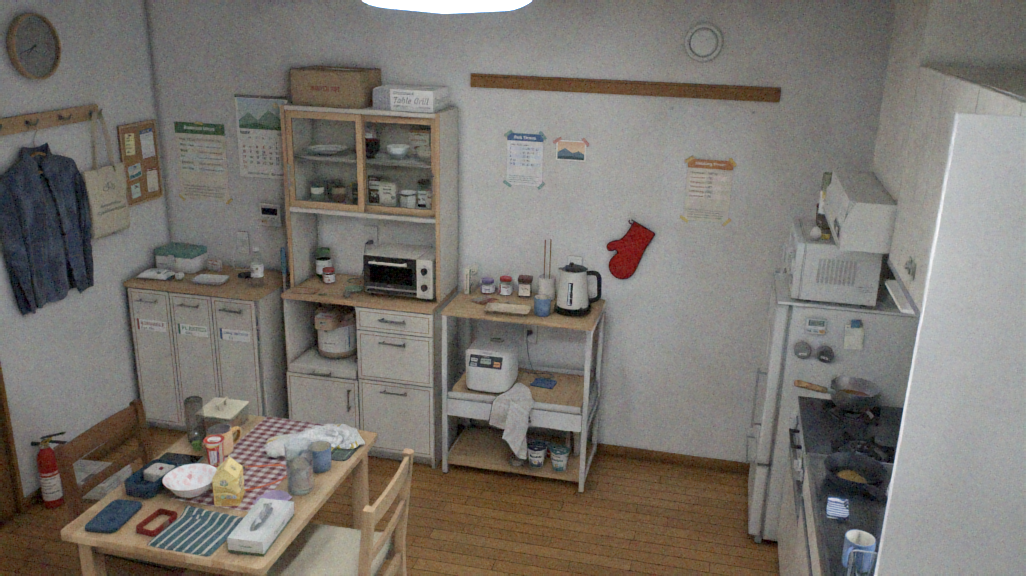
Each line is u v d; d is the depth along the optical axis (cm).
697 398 453.9
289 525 282.1
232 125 467.8
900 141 280.4
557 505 426.4
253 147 468.4
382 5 113.2
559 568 379.2
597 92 418.2
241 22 449.4
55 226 401.4
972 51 258.3
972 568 158.0
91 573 281.9
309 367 452.7
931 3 257.0
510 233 450.3
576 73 418.6
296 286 454.6
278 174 469.8
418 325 430.8
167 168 484.6
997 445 150.4
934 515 156.6
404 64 436.5
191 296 453.3
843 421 340.7
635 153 423.6
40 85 394.6
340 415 456.9
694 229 428.1
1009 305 143.1
